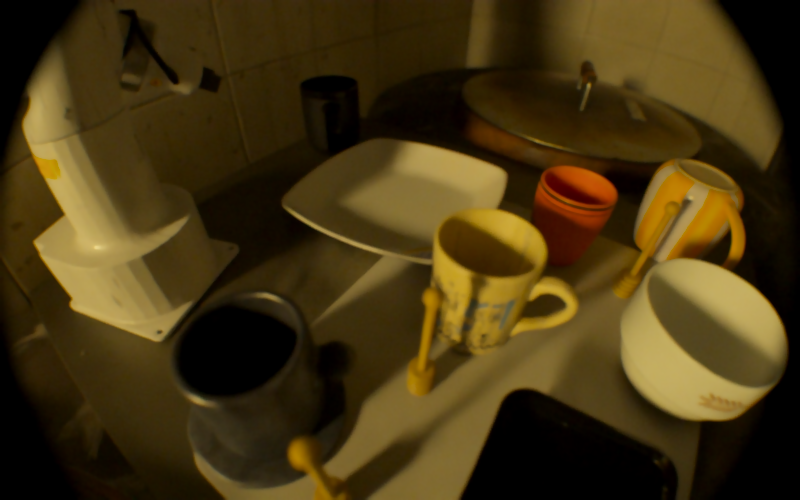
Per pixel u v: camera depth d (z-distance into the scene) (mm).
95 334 294
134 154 254
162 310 303
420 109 712
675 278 271
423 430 245
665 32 833
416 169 492
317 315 321
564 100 634
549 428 224
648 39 868
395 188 462
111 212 251
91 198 237
